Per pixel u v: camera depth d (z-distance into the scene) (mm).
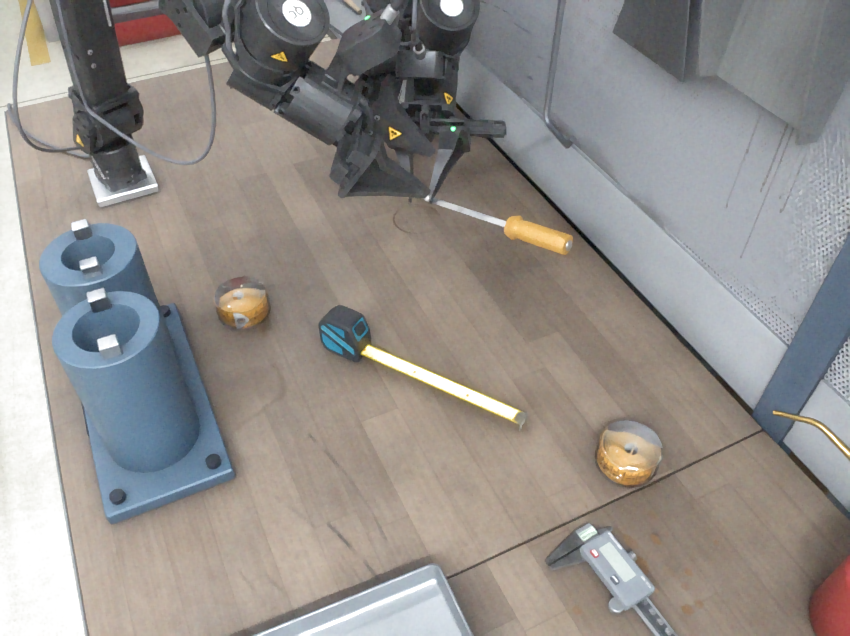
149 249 934
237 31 592
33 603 1501
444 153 791
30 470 1720
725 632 609
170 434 671
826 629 591
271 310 861
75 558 650
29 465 1729
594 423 755
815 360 662
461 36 759
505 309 866
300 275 903
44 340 825
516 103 1012
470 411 764
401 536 667
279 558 651
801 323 682
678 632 609
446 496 696
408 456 726
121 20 3294
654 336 839
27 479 1703
